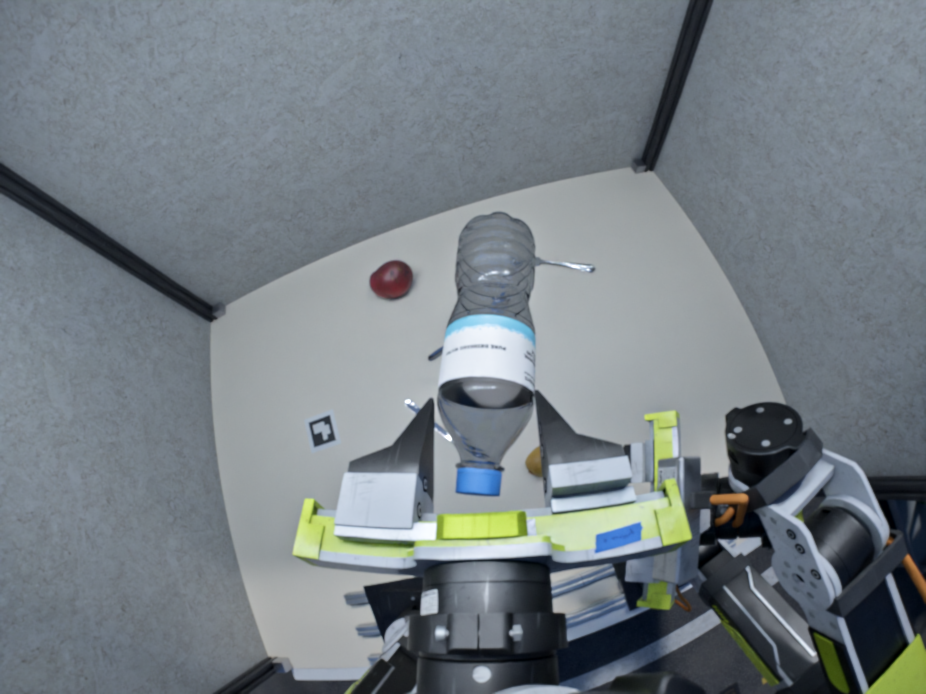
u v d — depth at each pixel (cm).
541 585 11.6
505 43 40.8
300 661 49.4
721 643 102.1
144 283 54.0
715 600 27.9
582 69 47.5
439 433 61.8
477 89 48.6
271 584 55.4
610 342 63.1
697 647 103.9
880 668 9.4
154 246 50.7
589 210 72.8
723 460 53.3
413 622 10.9
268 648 50.5
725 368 58.4
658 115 59.0
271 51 31.2
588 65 46.7
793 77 27.9
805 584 13.2
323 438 63.8
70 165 28.3
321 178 56.4
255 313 75.2
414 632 10.4
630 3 34.8
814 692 14.9
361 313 71.1
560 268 69.0
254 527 59.5
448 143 58.6
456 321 21.9
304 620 52.5
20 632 15.6
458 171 66.3
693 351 60.4
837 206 30.8
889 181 22.1
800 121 30.6
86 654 20.6
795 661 17.9
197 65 27.9
